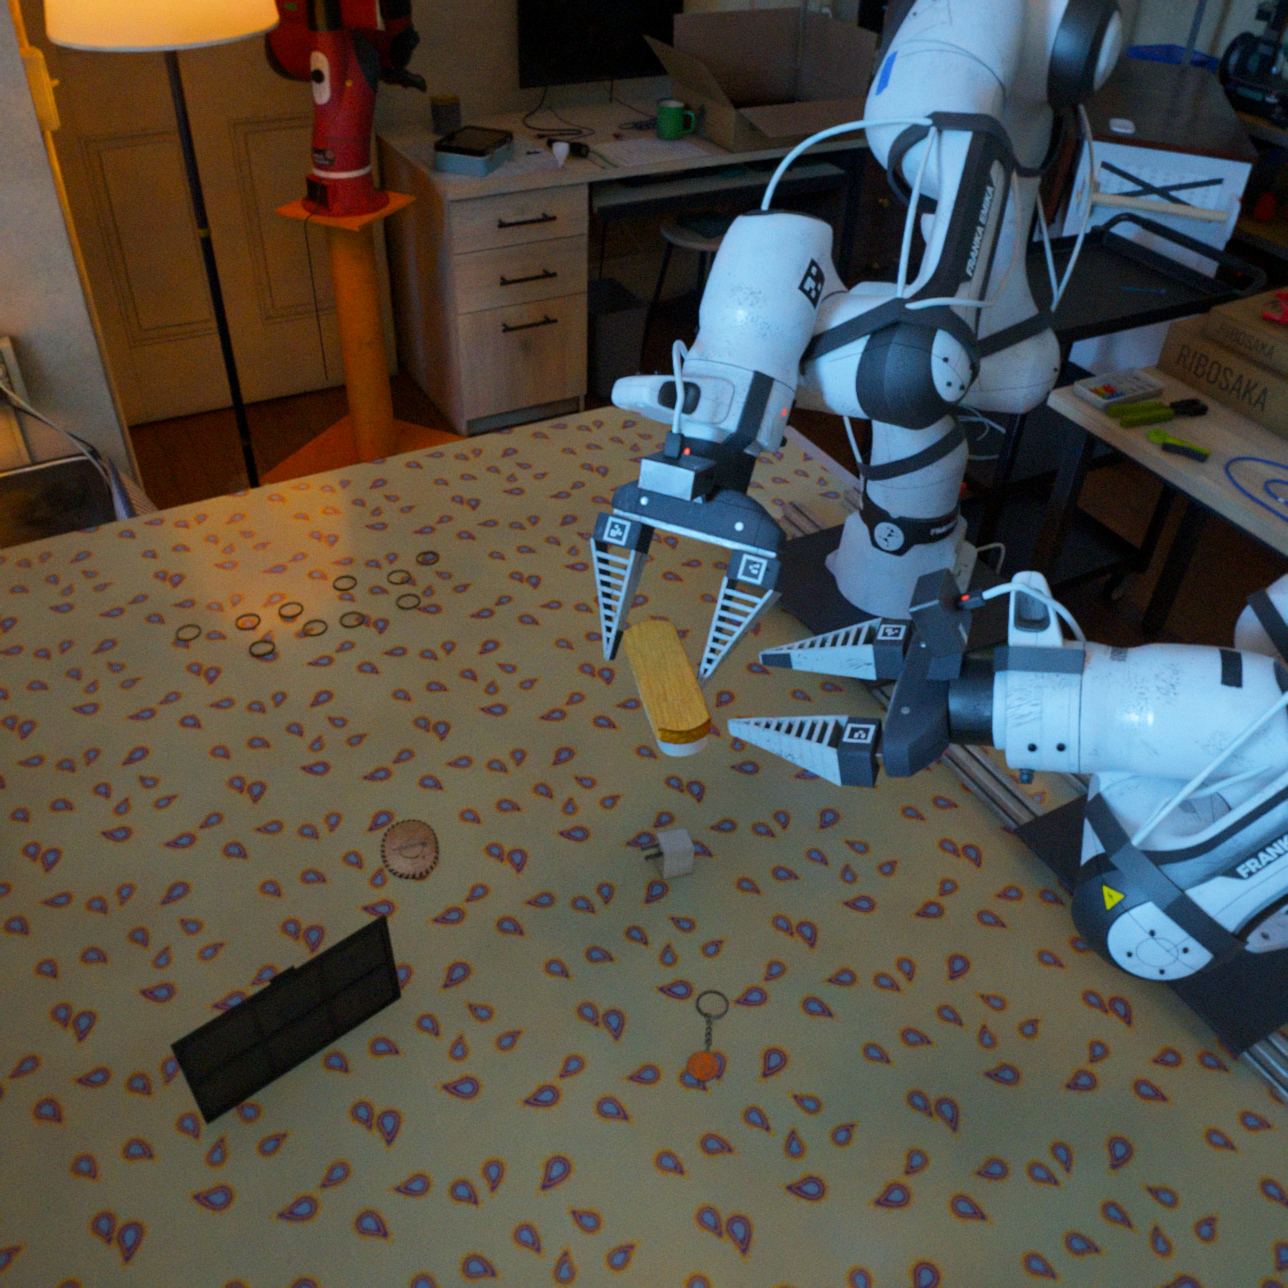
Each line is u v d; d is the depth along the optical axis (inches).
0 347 77.23
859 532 55.47
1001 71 35.81
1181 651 27.97
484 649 54.99
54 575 58.18
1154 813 26.92
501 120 133.30
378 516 63.45
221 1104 36.14
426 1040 38.86
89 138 111.94
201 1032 33.62
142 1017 38.96
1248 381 81.10
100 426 85.68
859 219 152.15
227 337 87.76
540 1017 39.75
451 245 117.52
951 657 29.53
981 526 93.92
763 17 133.82
